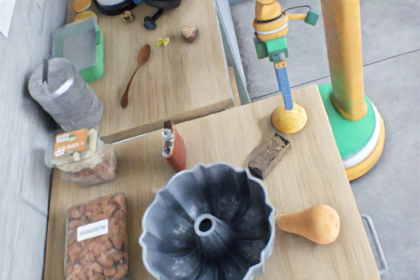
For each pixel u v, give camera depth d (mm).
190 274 930
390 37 2237
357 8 1426
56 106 1123
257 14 918
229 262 914
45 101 1117
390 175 1878
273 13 902
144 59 1310
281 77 942
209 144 1095
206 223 898
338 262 868
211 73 1211
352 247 874
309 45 2359
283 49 923
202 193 997
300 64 2312
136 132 1209
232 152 1064
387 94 2078
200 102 1170
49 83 1121
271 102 1105
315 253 889
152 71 1279
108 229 1005
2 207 976
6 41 1158
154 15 1362
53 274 1034
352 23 1460
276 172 1004
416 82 2066
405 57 2152
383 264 935
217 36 1276
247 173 910
